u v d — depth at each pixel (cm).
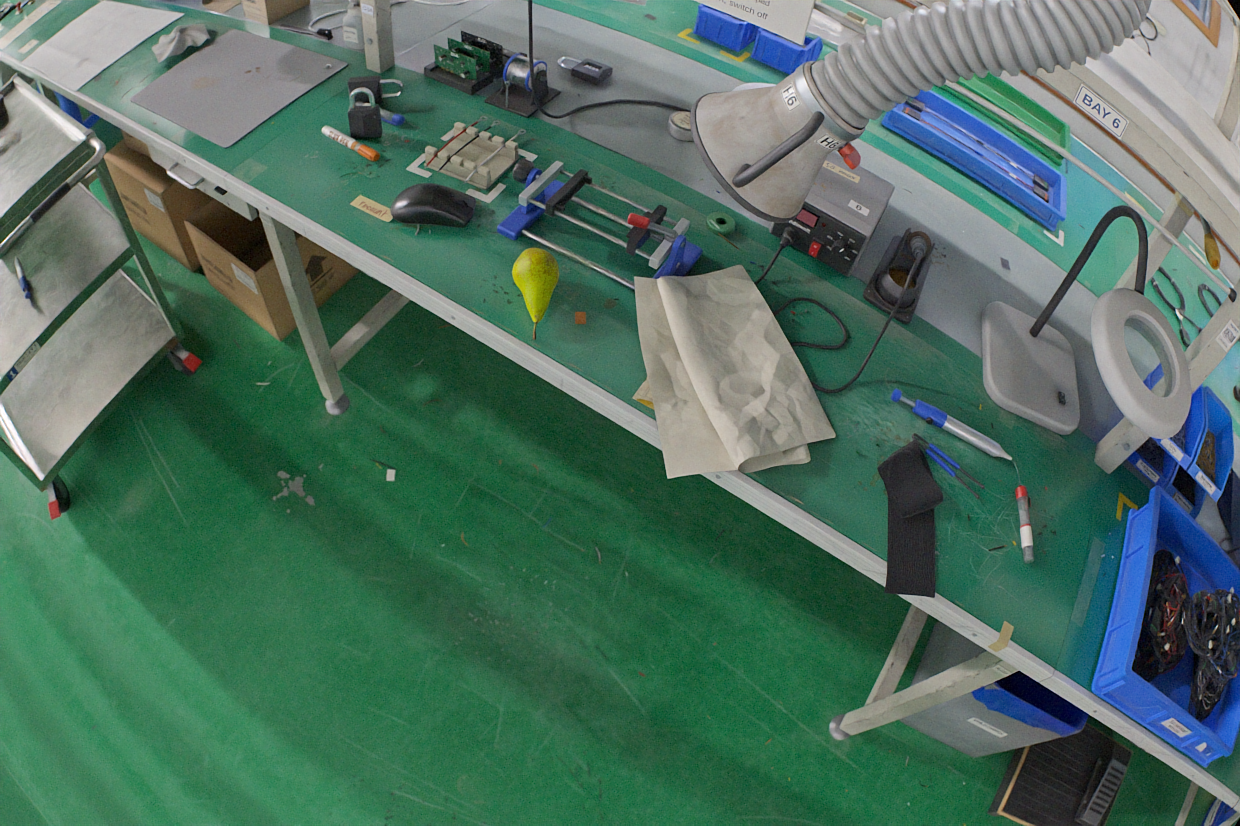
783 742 140.3
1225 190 46.5
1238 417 96.4
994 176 114.2
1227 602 60.9
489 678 144.3
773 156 63.9
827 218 92.7
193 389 173.5
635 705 143.5
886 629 154.4
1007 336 94.2
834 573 161.1
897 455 83.2
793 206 74.6
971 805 130.8
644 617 153.6
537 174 94.3
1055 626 73.5
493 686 143.5
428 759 134.2
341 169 103.7
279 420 171.0
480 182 102.1
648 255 89.1
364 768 131.6
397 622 148.7
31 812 106.9
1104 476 85.6
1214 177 47.1
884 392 89.5
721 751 139.0
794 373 88.1
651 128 113.2
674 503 167.8
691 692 145.5
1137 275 63.6
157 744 126.5
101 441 163.1
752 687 146.6
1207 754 57.3
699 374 85.9
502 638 149.0
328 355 156.4
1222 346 57.6
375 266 94.4
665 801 132.9
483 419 175.4
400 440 170.9
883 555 77.8
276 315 175.1
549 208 91.5
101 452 161.5
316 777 129.2
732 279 94.1
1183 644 65.0
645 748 138.7
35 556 143.9
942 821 129.2
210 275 185.0
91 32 136.4
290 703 136.8
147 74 121.0
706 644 151.2
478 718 139.7
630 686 145.5
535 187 93.2
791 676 148.1
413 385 178.8
